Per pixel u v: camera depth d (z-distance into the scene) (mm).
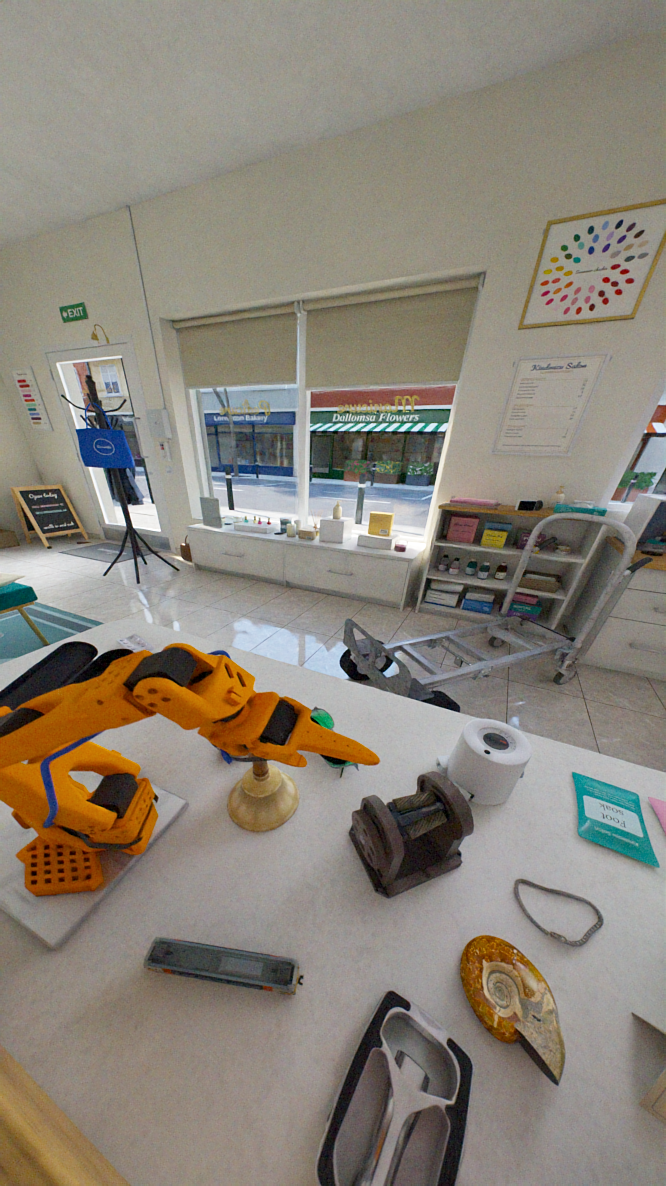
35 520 3491
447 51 1279
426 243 1683
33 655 677
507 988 264
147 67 1366
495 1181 198
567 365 1676
